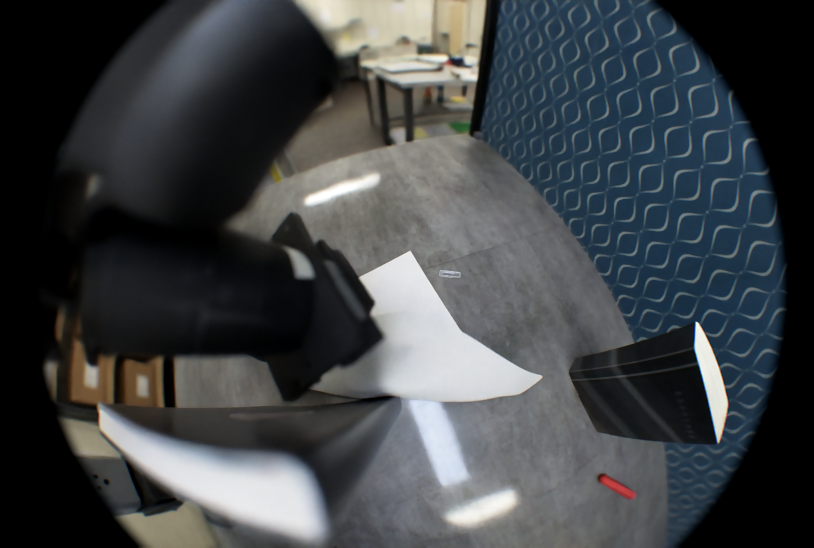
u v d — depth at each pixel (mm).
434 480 174
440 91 1664
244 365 233
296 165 1684
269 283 75
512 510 144
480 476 172
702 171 63
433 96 2455
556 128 244
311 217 342
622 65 83
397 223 325
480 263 289
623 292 233
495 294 268
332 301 95
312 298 98
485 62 272
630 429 118
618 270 235
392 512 155
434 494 165
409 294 272
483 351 170
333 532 136
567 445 174
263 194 390
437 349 184
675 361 73
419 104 1714
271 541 113
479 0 1904
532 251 296
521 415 200
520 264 287
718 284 74
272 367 106
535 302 261
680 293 133
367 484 172
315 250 110
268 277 75
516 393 186
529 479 162
